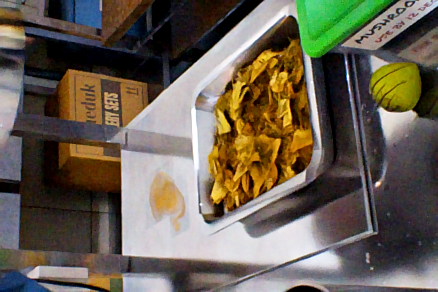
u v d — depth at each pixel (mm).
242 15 2712
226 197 902
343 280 722
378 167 698
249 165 823
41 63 3219
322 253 755
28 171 3024
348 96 740
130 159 1213
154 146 1136
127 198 1219
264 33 827
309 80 741
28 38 2964
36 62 3208
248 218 875
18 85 645
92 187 2913
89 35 2696
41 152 3080
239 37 947
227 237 912
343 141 739
